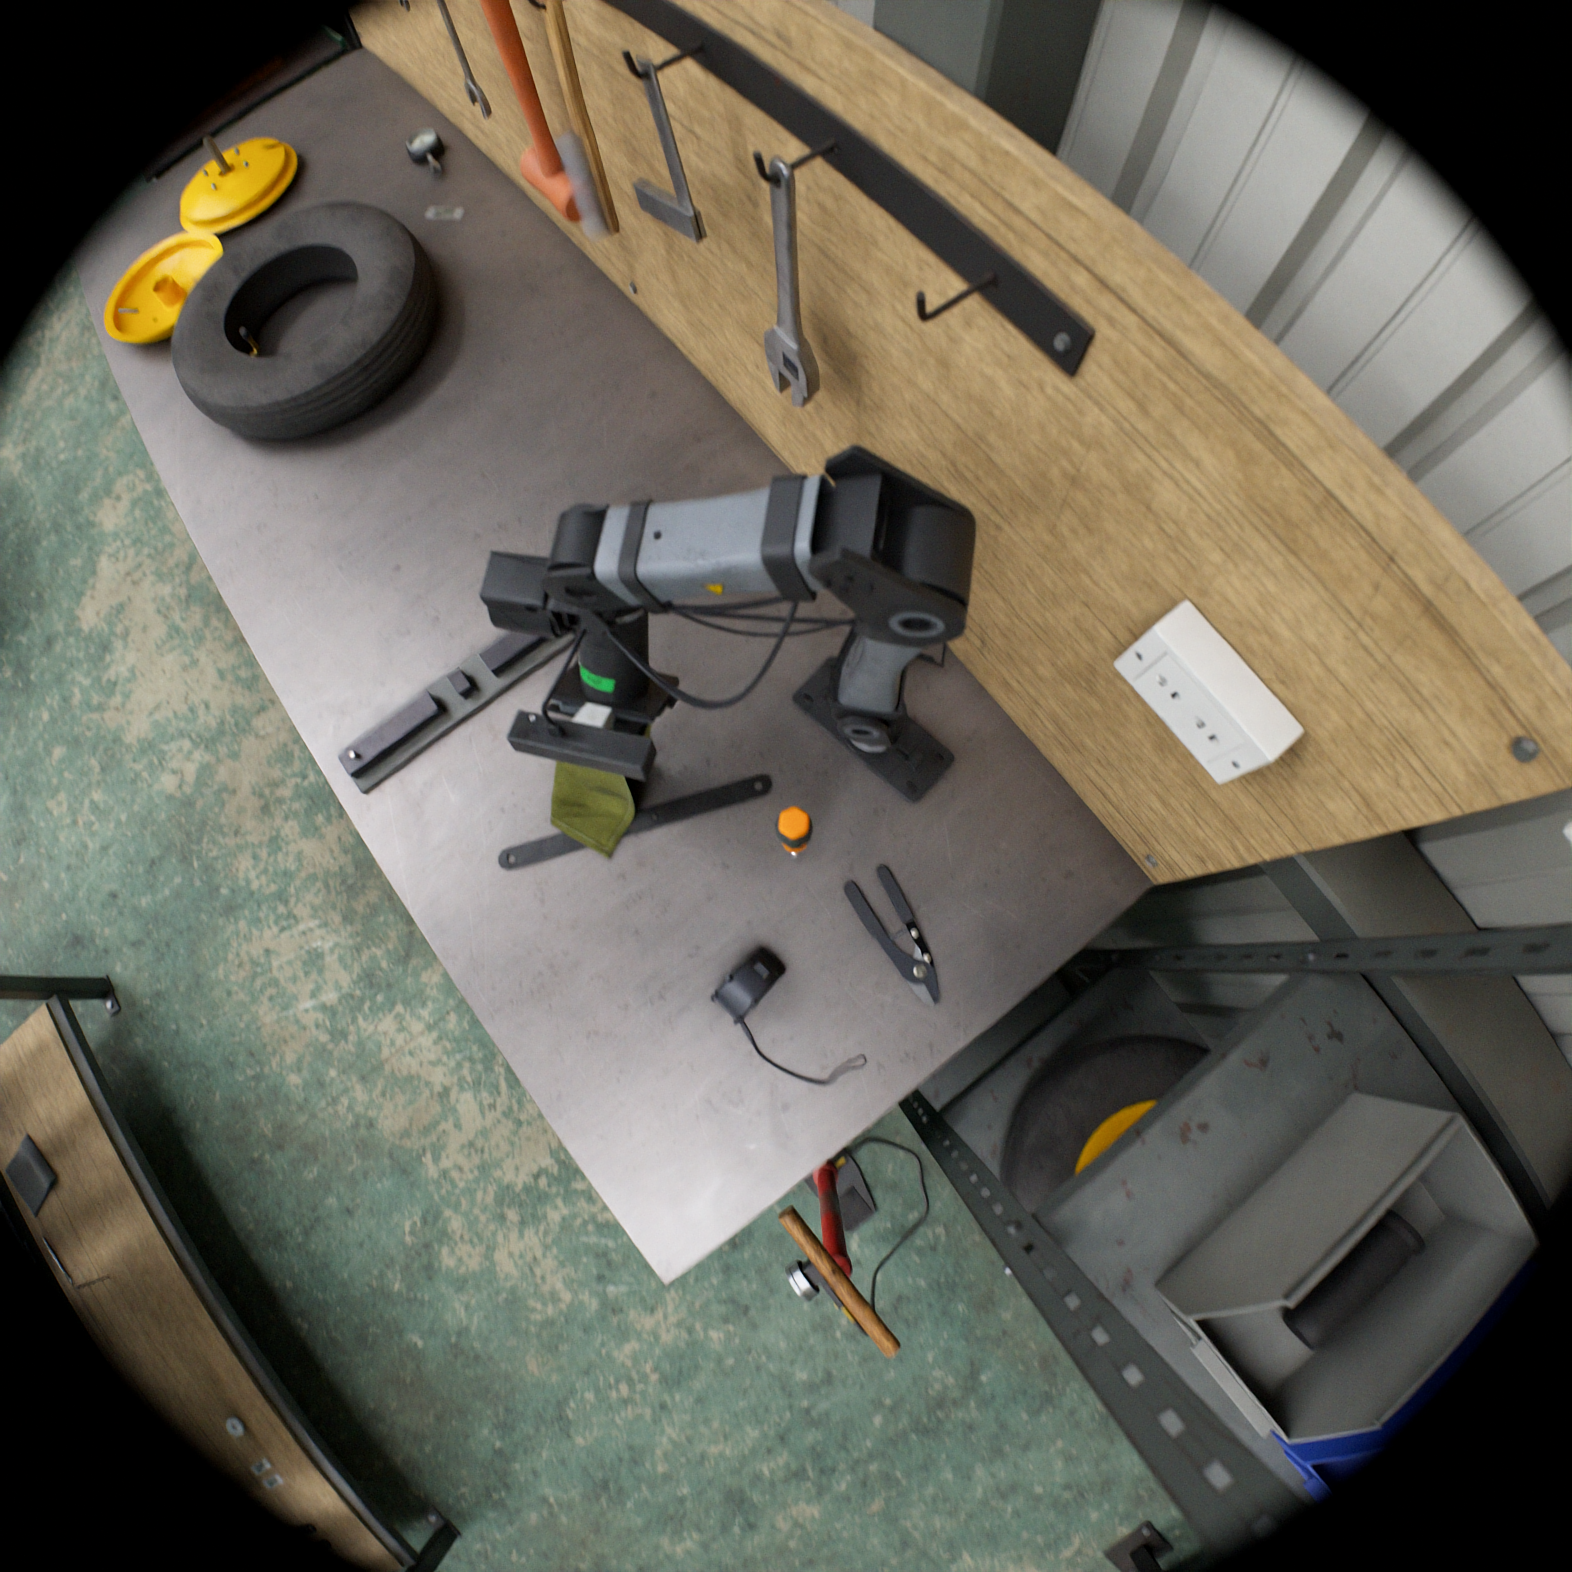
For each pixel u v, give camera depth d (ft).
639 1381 4.868
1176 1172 1.969
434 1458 4.737
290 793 5.775
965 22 1.208
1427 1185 1.896
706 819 2.858
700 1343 4.923
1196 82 1.283
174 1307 4.398
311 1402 4.810
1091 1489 4.644
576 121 2.163
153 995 5.449
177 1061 5.343
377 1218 5.108
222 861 5.667
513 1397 4.843
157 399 3.336
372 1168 5.183
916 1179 5.139
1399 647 1.288
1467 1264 1.679
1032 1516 4.613
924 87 1.326
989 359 1.734
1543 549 1.269
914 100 1.368
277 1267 5.025
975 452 2.025
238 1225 5.087
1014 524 2.093
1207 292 1.207
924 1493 4.674
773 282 2.283
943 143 1.393
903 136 1.461
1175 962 2.946
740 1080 2.660
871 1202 5.082
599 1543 4.607
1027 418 1.764
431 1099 5.286
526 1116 5.258
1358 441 1.143
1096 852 2.812
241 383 2.973
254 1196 5.134
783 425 2.928
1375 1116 1.839
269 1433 4.222
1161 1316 1.888
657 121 1.824
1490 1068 1.907
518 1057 2.685
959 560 1.621
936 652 2.986
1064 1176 3.061
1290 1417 1.695
